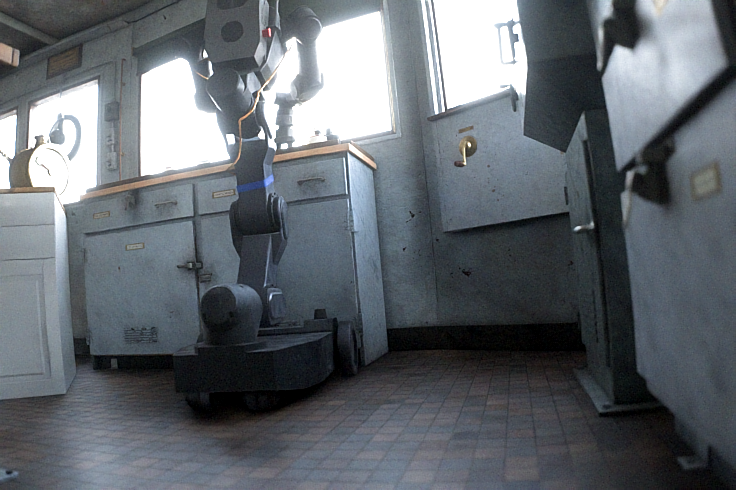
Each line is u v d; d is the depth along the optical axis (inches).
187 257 89.96
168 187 92.58
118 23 127.73
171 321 90.31
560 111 47.23
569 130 50.87
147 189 93.85
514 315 83.20
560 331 76.39
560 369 62.59
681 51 19.19
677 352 24.59
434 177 94.59
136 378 82.37
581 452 32.87
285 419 50.48
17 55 36.00
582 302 53.73
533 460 32.75
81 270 129.93
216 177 89.97
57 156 104.62
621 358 41.47
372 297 89.66
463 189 86.37
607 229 42.28
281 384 54.19
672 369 25.60
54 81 135.92
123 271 93.66
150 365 93.85
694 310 21.66
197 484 32.84
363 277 85.59
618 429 36.38
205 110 81.83
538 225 80.00
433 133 90.66
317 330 72.34
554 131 54.40
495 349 84.63
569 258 76.35
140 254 92.75
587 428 37.86
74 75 134.75
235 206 71.03
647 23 22.89
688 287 22.31
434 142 90.54
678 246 23.33
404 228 97.39
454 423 44.16
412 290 96.41
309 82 77.86
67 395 67.53
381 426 45.43
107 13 129.11
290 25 70.55
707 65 16.85
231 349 53.97
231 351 53.96
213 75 61.72
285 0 108.74
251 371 53.65
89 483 32.58
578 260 55.25
